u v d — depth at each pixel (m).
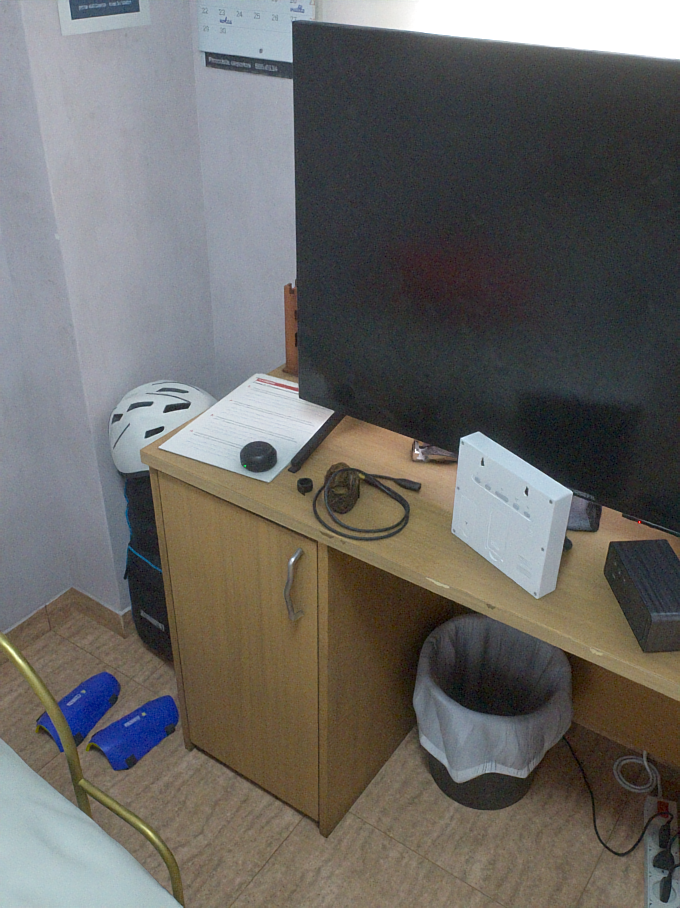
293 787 1.648
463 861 1.625
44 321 1.718
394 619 1.595
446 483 1.358
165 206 1.769
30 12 1.394
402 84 1.101
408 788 1.756
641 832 1.681
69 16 1.453
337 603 1.373
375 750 1.731
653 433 1.116
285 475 1.371
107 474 1.874
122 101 1.599
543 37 1.232
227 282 1.923
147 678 1.993
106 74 1.551
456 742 1.569
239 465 1.387
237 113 1.706
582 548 1.227
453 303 1.201
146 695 1.950
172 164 1.749
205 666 1.636
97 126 1.570
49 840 1.031
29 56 1.418
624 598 1.113
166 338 1.894
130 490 1.825
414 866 1.616
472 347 1.215
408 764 1.805
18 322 1.768
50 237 1.591
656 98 0.942
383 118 1.137
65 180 1.550
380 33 1.089
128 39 1.567
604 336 1.096
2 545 1.917
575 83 0.982
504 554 1.166
